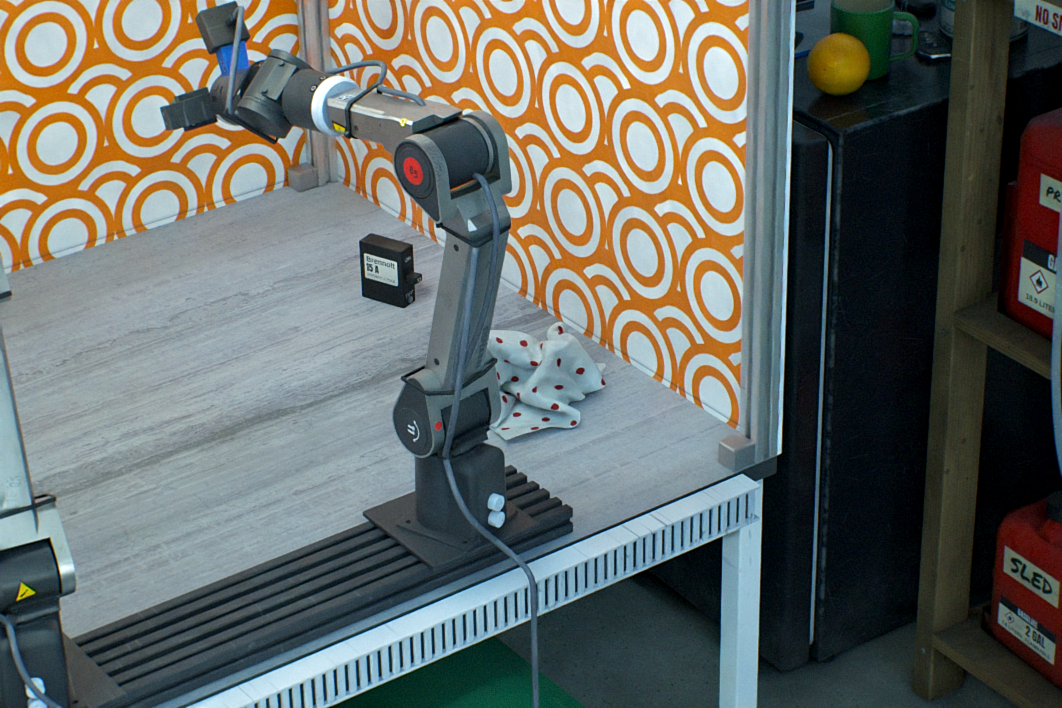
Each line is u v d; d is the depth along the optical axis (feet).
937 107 11.302
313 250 10.869
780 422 9.356
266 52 11.079
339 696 8.435
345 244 10.913
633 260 9.784
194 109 9.040
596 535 8.997
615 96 9.564
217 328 10.298
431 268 10.714
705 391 9.658
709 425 9.602
